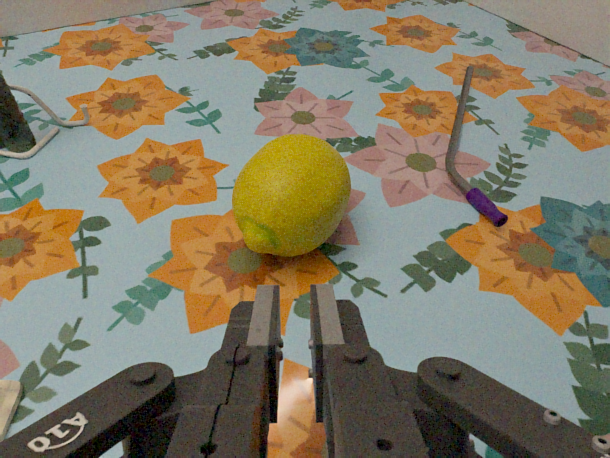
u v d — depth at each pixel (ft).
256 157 0.936
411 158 1.304
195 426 0.230
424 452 0.212
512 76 1.679
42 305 0.917
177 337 0.876
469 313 0.938
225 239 1.060
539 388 0.828
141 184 1.186
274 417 0.359
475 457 0.312
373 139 1.365
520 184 1.238
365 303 0.946
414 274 1.005
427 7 2.138
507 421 0.255
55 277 0.966
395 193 1.195
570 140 1.396
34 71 1.585
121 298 0.935
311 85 1.581
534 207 1.174
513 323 0.924
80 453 0.240
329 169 0.923
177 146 1.307
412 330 0.905
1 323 0.885
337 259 1.028
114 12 1.911
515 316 0.936
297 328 0.899
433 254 1.049
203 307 0.926
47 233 1.054
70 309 0.912
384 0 2.183
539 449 0.235
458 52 1.807
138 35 1.817
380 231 1.095
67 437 0.245
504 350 0.880
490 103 1.536
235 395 0.278
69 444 0.241
